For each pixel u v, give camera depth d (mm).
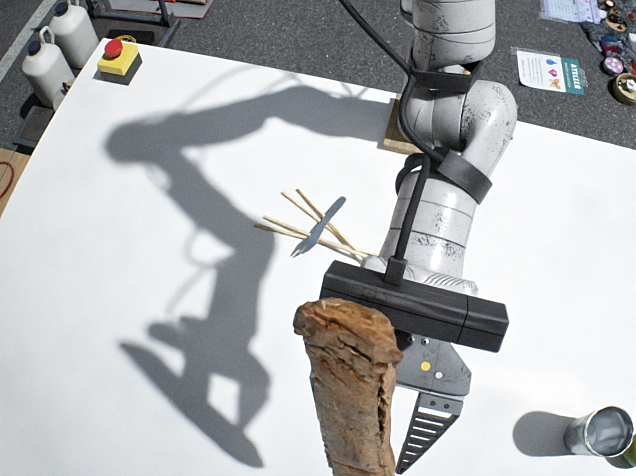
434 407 422
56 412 634
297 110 987
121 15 2054
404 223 341
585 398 761
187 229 836
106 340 715
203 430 671
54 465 587
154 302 762
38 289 733
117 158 887
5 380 637
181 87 986
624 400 762
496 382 765
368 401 289
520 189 951
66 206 822
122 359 704
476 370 773
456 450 703
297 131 962
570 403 755
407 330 339
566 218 930
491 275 859
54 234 790
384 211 898
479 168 455
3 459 565
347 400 294
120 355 707
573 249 899
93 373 682
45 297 729
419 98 470
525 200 940
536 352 796
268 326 772
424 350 430
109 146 897
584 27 2506
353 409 300
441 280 389
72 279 756
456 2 405
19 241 770
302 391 726
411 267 393
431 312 336
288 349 757
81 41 1776
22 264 750
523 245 893
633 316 842
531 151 998
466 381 427
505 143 478
